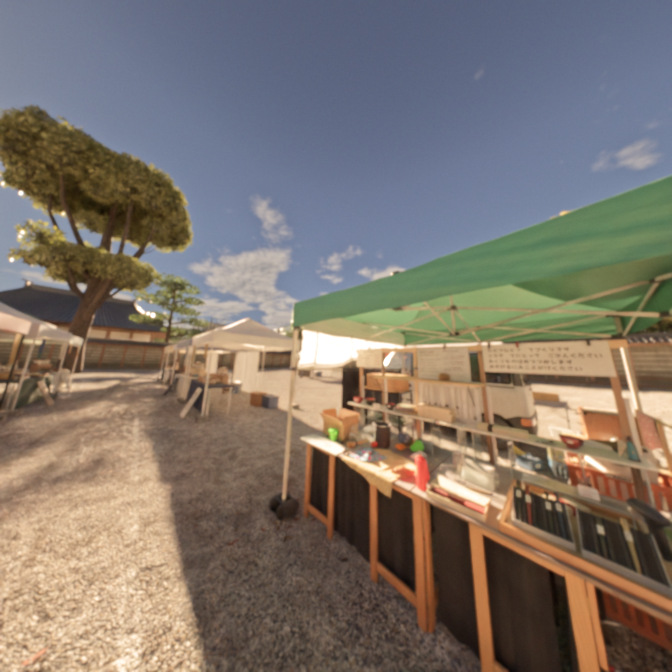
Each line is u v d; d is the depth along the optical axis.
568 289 1.740
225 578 1.279
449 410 1.606
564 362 1.318
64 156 12.563
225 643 0.981
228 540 1.548
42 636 0.994
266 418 4.849
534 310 1.705
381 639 1.026
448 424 1.566
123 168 14.198
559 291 1.843
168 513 1.792
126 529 1.611
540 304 2.269
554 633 0.795
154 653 0.945
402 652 0.982
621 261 0.699
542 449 3.521
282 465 2.684
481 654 0.893
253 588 1.220
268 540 1.554
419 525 1.141
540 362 1.397
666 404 7.561
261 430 4.013
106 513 1.769
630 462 1.003
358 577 1.307
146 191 15.322
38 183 13.880
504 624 0.887
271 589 1.218
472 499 1.071
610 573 0.686
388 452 1.660
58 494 1.995
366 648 0.987
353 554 1.465
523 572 0.871
